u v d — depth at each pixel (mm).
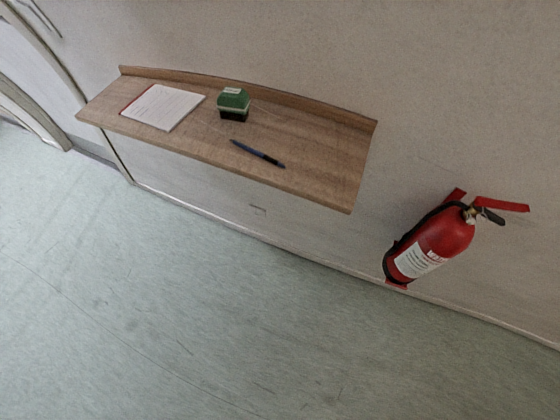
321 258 1339
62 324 1115
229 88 528
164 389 1009
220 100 533
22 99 1340
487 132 431
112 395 970
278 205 1071
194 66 619
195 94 627
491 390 1031
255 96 624
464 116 433
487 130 427
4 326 1099
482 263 799
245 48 524
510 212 559
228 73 606
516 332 1162
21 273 1243
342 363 1121
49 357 1034
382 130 571
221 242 1439
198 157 534
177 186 1336
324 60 483
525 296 851
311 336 1195
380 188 739
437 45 352
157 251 1390
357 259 1197
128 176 1505
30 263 1277
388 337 1185
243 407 995
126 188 1600
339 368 1108
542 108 356
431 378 1057
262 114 598
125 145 1189
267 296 1296
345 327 1219
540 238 582
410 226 823
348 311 1263
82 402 951
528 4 281
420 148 559
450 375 1061
